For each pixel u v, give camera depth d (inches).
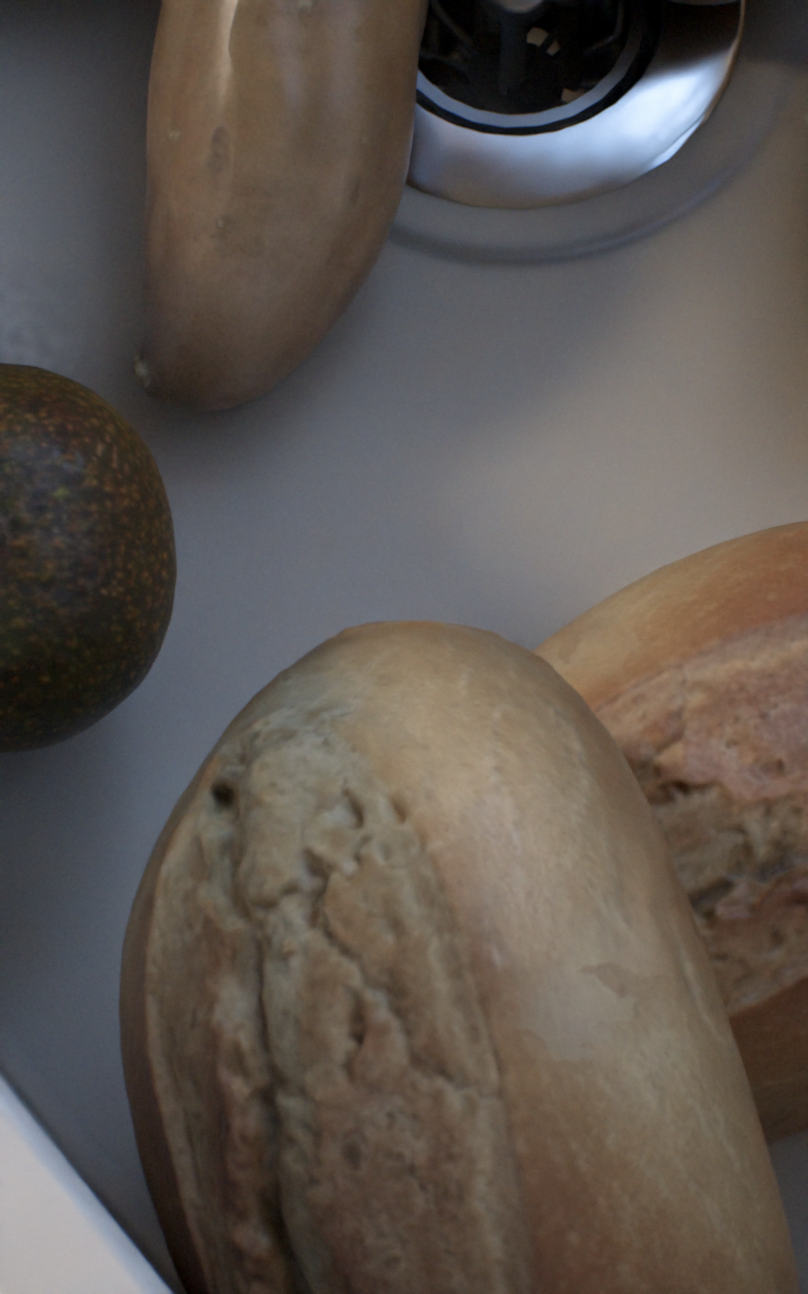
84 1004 20.82
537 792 15.72
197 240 21.02
